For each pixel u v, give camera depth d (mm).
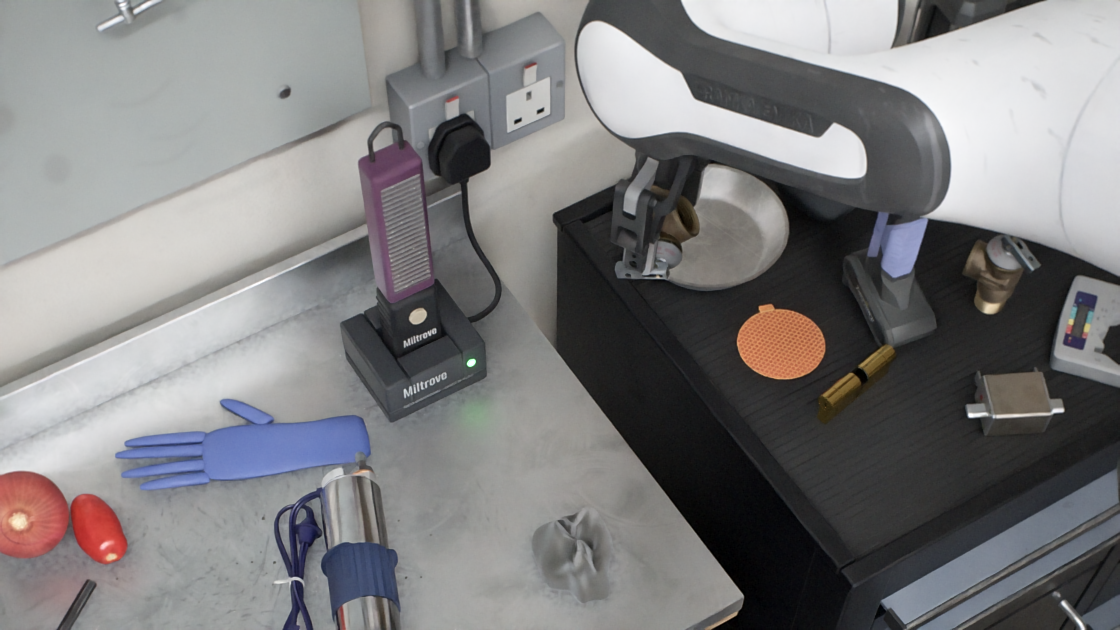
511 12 1254
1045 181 648
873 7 808
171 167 1147
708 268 1378
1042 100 639
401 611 1225
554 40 1251
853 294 1366
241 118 1145
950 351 1340
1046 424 1286
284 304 1345
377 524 1210
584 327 1485
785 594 1363
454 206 1363
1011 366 1332
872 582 1242
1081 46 633
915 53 680
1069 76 632
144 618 1224
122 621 1223
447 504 1272
